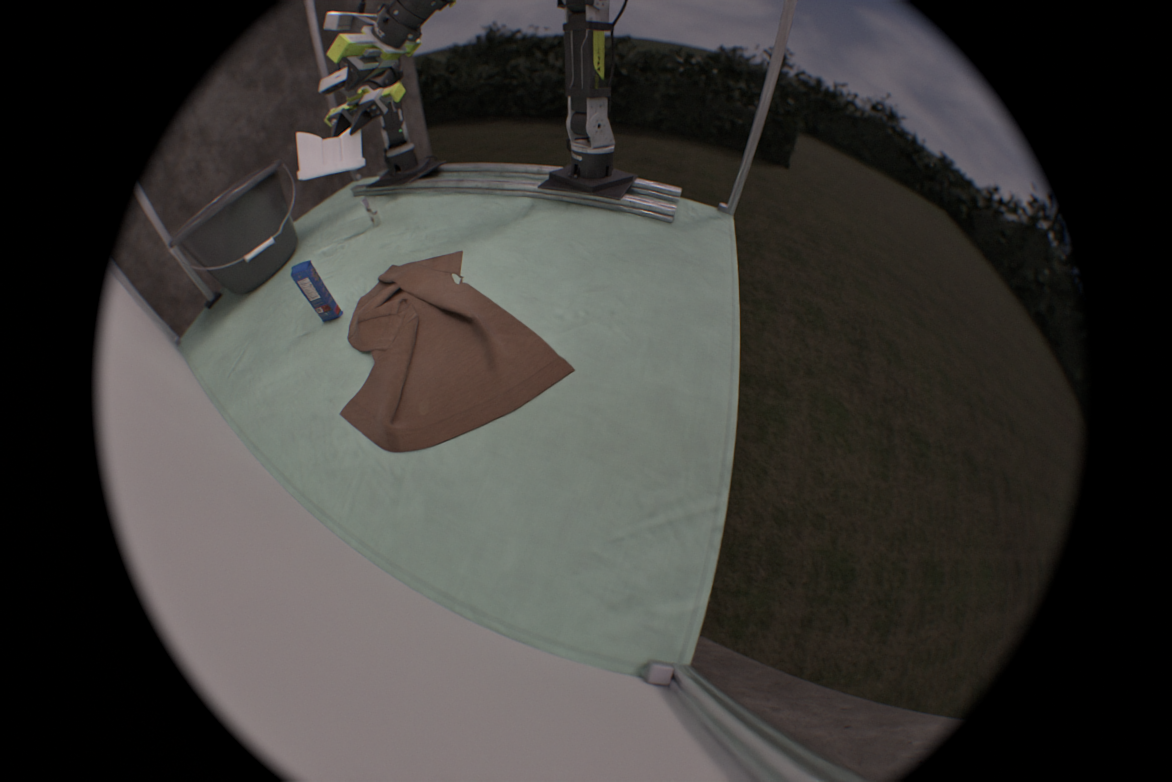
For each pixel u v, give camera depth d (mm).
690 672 174
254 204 329
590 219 557
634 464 296
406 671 88
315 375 330
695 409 334
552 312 404
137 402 68
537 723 87
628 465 296
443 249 488
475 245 494
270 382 318
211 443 159
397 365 327
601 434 312
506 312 398
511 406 322
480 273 448
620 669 192
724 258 512
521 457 294
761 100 389
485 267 457
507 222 542
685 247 519
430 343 364
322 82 224
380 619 125
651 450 305
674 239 533
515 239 505
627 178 593
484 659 141
